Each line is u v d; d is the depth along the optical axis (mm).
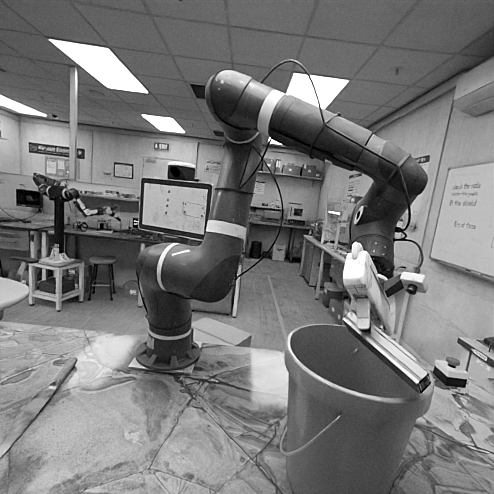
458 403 883
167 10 2094
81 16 2314
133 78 3448
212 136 6380
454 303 2293
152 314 869
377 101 3303
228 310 3219
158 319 865
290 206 6382
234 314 3221
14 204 3569
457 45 2130
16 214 3536
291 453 469
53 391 720
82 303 3126
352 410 422
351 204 3552
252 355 1015
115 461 570
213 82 590
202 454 605
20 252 3668
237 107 579
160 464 573
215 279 707
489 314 1976
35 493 504
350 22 1989
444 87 2644
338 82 2911
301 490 521
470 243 2176
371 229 572
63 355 887
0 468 540
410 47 2203
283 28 2138
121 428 646
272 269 5769
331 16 1949
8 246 3060
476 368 1334
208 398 773
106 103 4691
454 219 2366
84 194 3281
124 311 3052
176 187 837
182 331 892
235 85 569
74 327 2600
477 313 2071
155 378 829
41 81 4016
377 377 622
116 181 6837
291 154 6782
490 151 2116
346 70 2661
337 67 2625
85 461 564
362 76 2742
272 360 998
